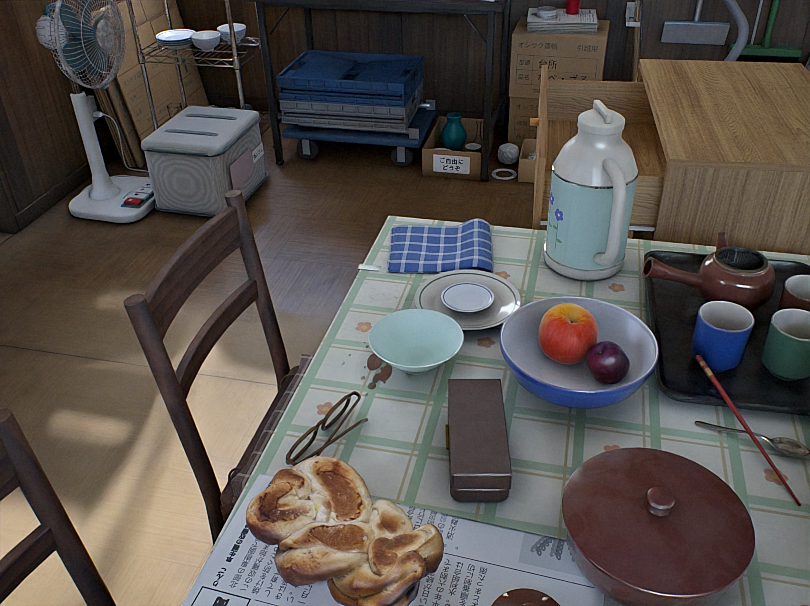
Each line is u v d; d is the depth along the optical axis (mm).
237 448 1995
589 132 1166
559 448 965
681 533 761
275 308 2517
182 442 1209
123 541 1759
